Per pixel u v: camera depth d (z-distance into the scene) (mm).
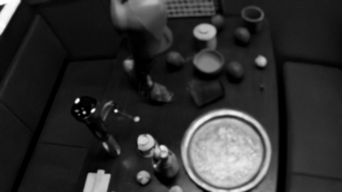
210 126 1047
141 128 1228
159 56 1330
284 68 1176
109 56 1917
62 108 1924
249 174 886
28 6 1711
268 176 839
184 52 1257
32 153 1911
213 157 994
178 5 1285
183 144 1070
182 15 1330
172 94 1167
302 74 1083
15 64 1654
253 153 903
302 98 1052
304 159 965
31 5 1744
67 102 1923
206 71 1086
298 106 1058
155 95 1184
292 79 1117
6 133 1649
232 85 1053
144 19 743
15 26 1650
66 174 1686
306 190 915
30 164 1870
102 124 1071
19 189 1831
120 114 1319
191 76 1186
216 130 1026
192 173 1003
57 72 1953
